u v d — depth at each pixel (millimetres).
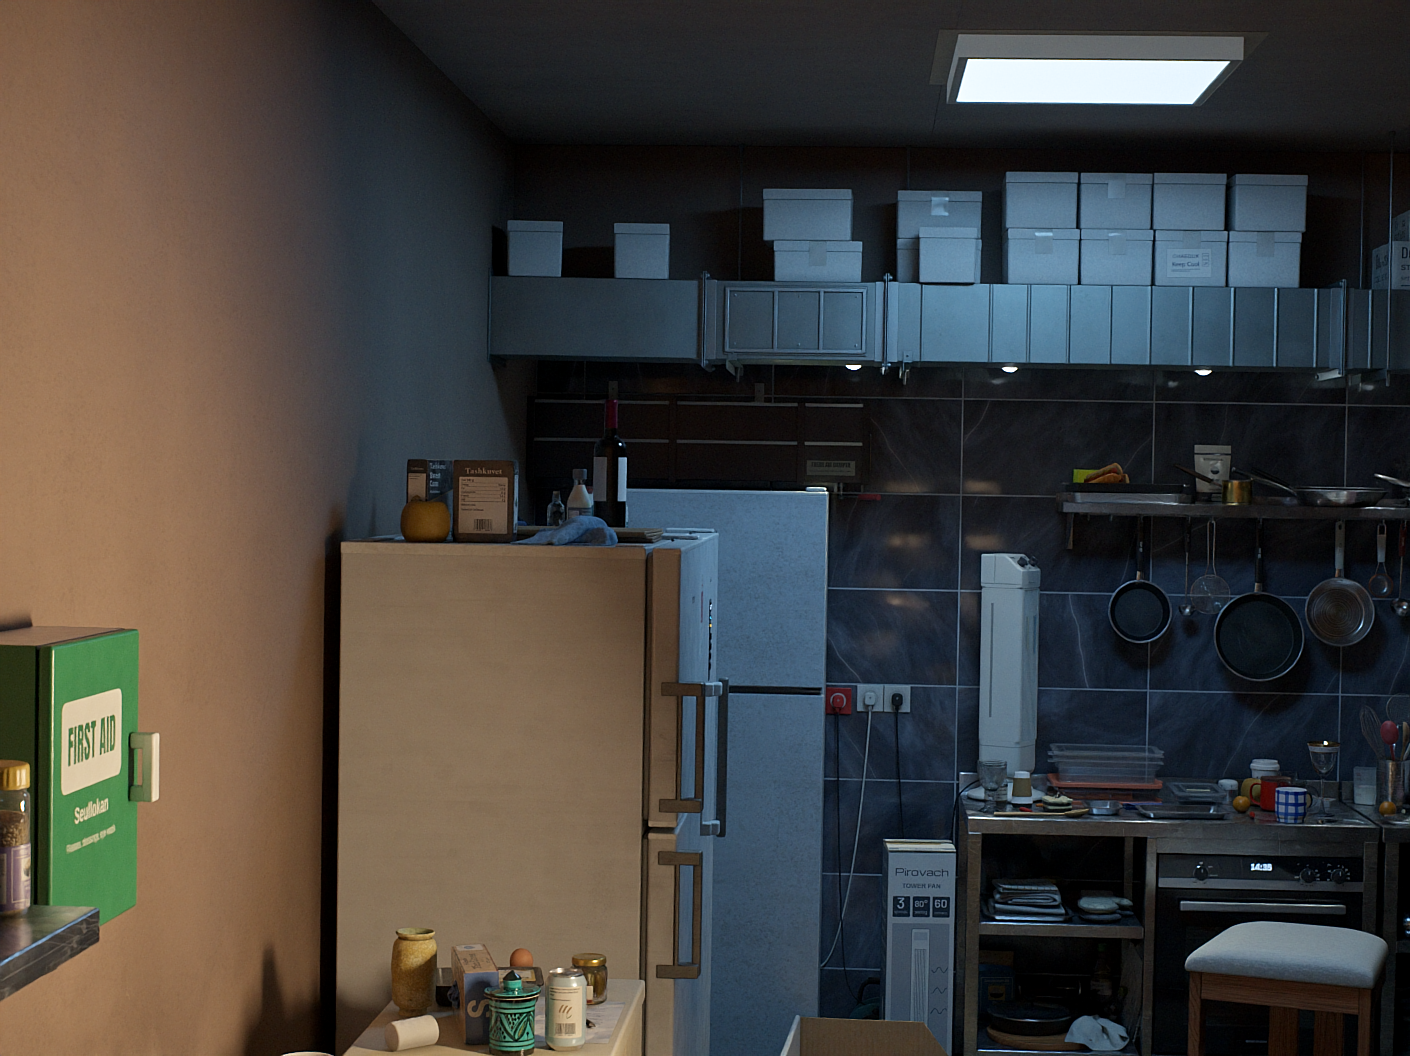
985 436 7288
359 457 4755
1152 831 6691
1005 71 5194
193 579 3567
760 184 6770
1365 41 5009
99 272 3093
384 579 4412
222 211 3690
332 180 4460
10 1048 2807
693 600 4733
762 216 6772
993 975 7121
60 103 2926
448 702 4408
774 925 6668
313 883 4409
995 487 7289
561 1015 3612
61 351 2950
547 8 4832
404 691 4413
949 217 6507
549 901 4403
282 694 4143
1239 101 5825
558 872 4400
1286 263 6335
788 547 6645
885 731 7326
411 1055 3577
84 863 2659
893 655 7320
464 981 3642
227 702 3776
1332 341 6314
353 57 4622
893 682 7322
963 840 7272
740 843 6670
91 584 3085
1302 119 6085
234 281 3770
